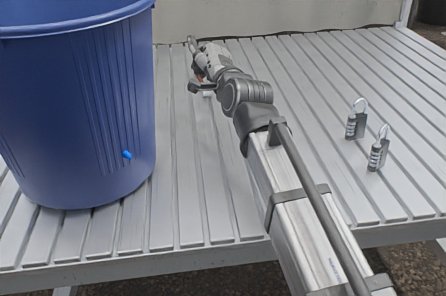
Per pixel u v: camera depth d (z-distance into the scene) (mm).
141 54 553
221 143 792
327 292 398
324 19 1350
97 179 600
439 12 3531
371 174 691
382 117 856
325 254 437
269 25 1331
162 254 580
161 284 1380
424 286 1332
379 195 645
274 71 1082
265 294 1330
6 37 427
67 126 525
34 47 448
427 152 739
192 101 953
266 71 1084
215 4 1283
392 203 628
